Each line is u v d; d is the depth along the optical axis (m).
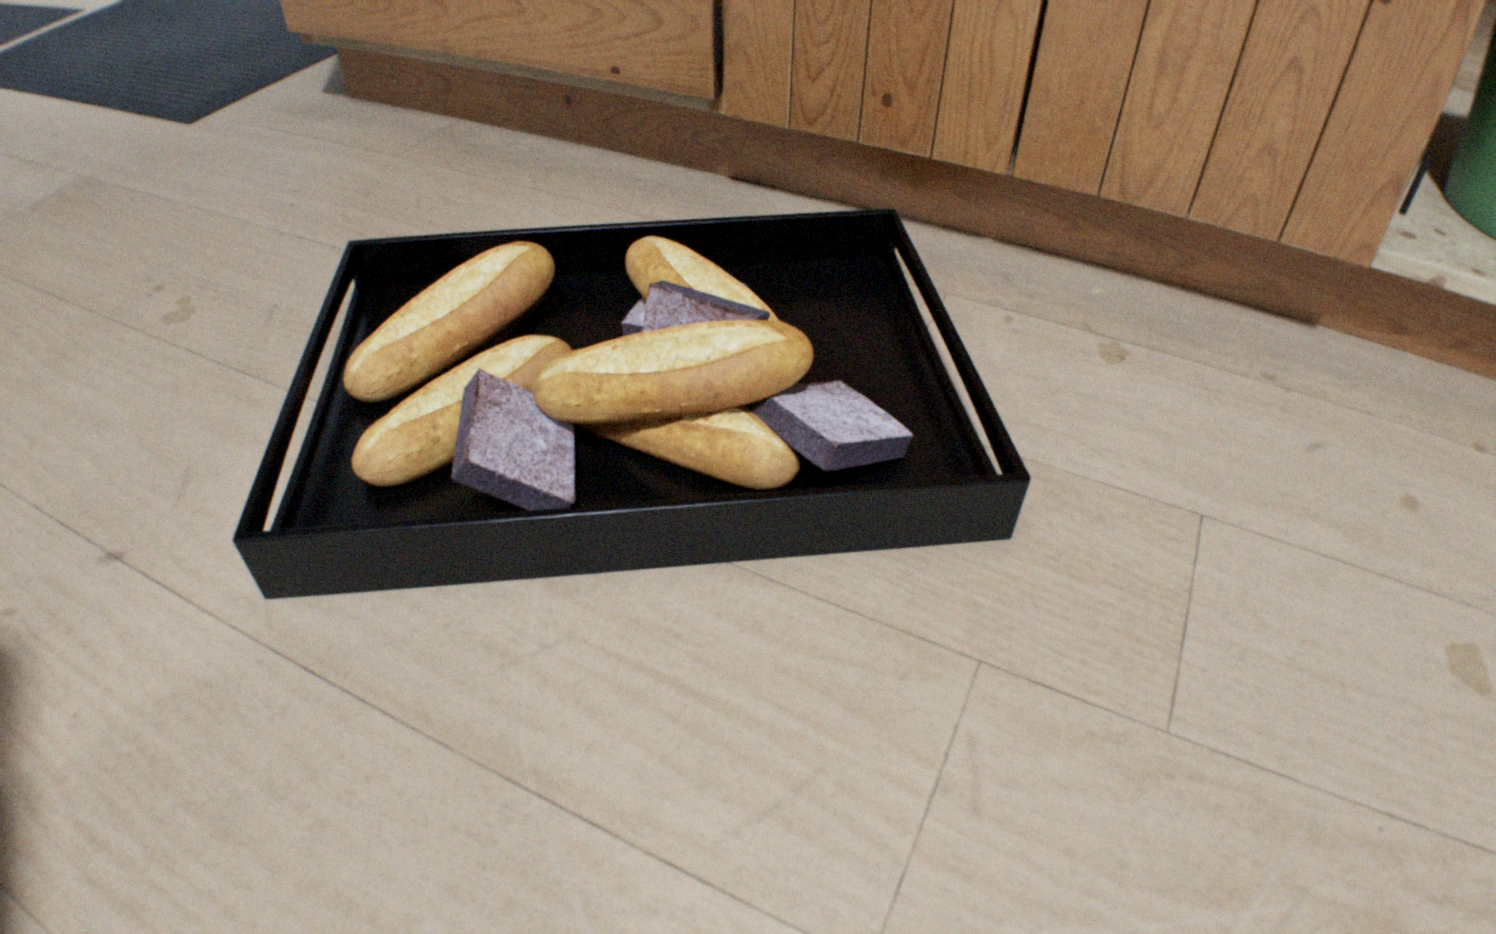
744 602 0.561
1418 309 0.731
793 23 0.774
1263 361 0.744
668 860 0.444
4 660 0.523
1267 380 0.725
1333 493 0.630
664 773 0.478
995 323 0.781
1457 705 0.499
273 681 0.518
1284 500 0.625
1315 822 0.451
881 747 0.489
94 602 0.558
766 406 0.607
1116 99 0.689
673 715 0.504
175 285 0.835
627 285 0.805
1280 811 0.457
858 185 0.918
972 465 0.635
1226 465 0.651
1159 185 0.715
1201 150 0.682
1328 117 0.623
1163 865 0.439
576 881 0.437
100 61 1.334
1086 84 0.693
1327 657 0.527
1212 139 0.686
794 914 0.425
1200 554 0.589
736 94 0.841
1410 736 0.486
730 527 0.560
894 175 0.892
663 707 0.507
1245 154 0.668
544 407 0.611
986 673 0.523
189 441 0.671
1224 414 0.693
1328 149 0.635
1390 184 0.628
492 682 0.519
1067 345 0.758
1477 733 0.485
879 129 0.799
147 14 1.520
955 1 0.699
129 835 0.446
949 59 0.731
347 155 1.036
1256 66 0.625
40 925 0.408
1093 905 0.425
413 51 1.009
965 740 0.492
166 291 0.828
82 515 0.614
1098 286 0.825
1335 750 0.482
